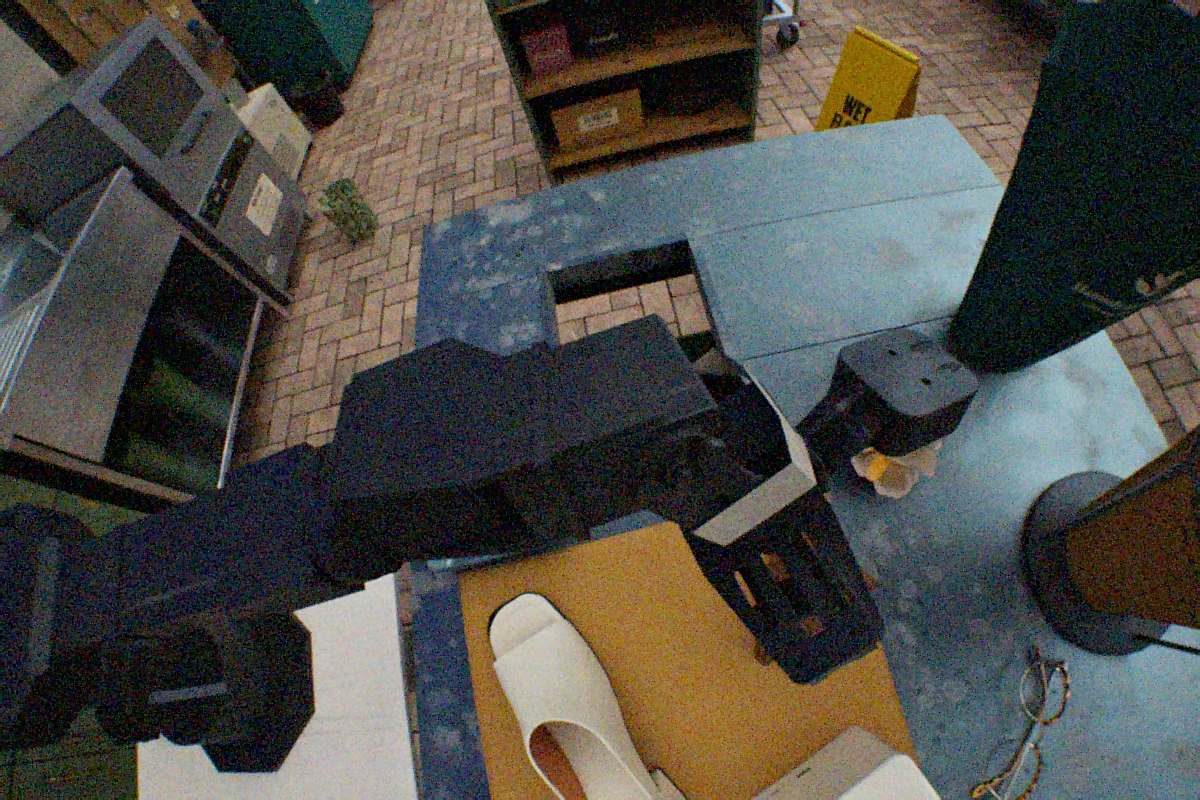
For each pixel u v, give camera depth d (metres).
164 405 1.443
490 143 2.177
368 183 2.256
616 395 0.119
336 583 0.127
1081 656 0.306
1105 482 0.346
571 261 0.566
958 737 0.307
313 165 2.478
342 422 0.142
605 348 0.132
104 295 1.076
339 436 0.137
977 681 0.320
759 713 0.346
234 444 1.728
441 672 0.403
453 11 3.066
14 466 1.110
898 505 0.390
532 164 2.042
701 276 0.523
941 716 0.316
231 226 1.616
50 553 0.131
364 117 2.588
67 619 0.122
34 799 0.640
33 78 1.185
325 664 0.438
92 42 1.375
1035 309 0.317
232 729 0.372
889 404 0.163
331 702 0.421
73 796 0.719
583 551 0.427
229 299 1.839
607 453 0.116
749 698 0.352
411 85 2.639
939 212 0.504
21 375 0.825
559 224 0.598
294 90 2.514
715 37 1.489
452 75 2.580
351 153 2.431
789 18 1.948
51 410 0.894
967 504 0.377
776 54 2.109
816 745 0.328
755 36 1.418
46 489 0.874
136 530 0.134
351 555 0.126
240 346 1.662
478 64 2.577
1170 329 1.207
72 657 0.124
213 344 1.708
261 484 0.131
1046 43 1.886
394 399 0.138
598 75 1.503
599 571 0.417
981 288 0.369
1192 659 0.277
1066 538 0.337
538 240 0.593
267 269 1.800
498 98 2.350
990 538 0.361
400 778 0.382
